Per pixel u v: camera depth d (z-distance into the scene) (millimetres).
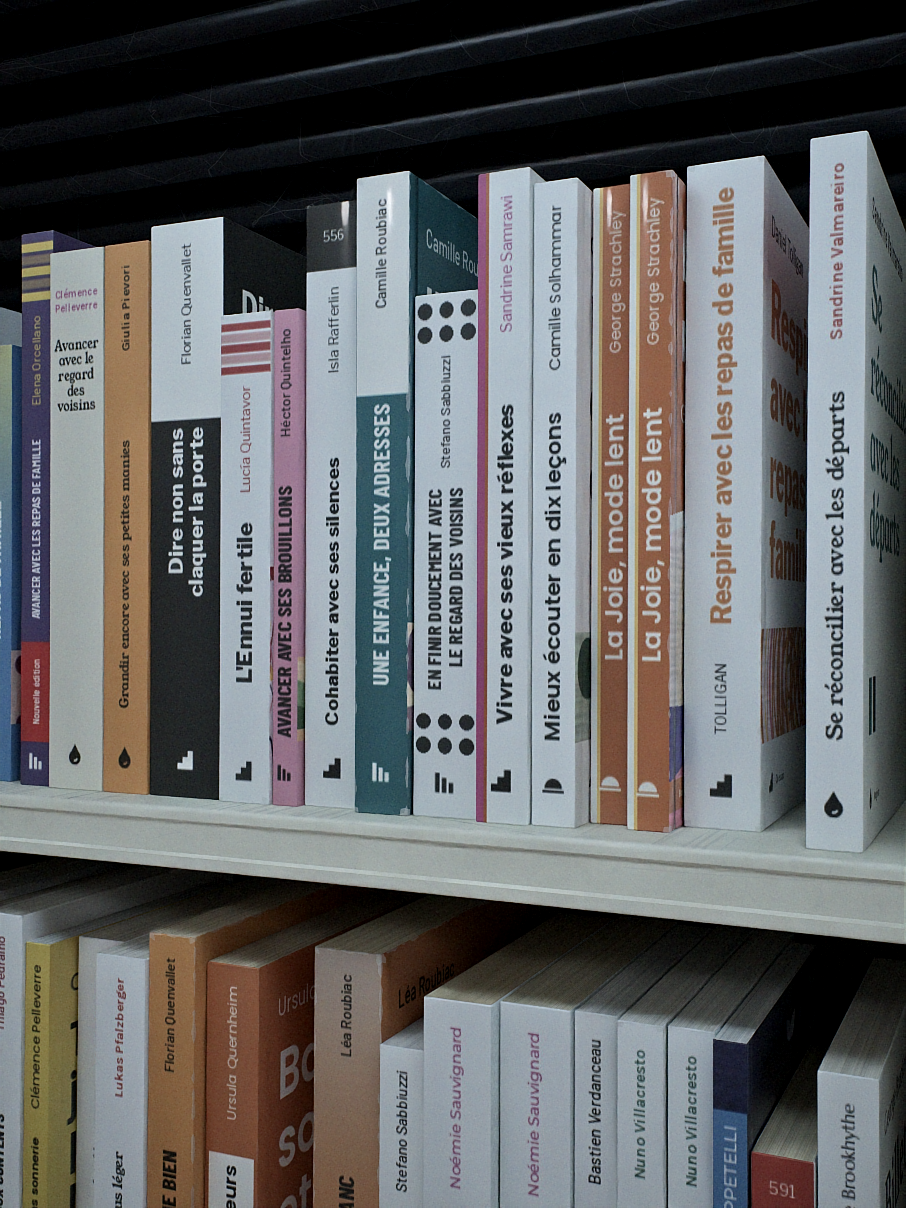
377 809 450
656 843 396
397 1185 451
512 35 556
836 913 373
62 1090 517
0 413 536
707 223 423
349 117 620
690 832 416
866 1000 458
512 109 585
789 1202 391
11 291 776
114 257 502
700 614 424
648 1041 413
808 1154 394
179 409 490
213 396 484
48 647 519
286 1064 493
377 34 583
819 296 387
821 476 386
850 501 383
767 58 539
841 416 384
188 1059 481
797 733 476
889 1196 403
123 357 500
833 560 385
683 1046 410
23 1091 516
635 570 419
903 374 478
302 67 599
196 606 487
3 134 672
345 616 462
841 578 384
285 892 557
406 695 446
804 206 586
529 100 582
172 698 491
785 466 453
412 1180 448
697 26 529
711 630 422
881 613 421
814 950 507
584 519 429
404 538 446
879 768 416
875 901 368
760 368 416
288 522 468
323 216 466
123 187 676
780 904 379
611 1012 425
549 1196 429
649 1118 413
